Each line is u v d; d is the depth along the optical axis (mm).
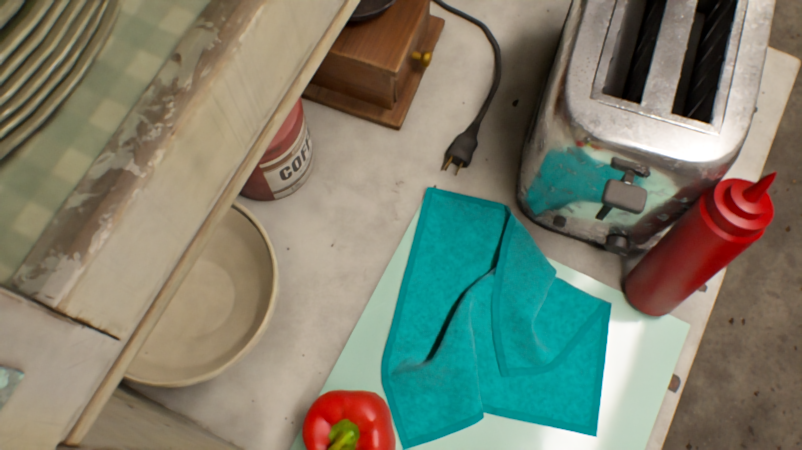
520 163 690
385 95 700
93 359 224
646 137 517
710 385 1470
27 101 229
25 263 195
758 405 1455
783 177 1630
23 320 180
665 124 520
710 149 514
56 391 211
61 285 193
